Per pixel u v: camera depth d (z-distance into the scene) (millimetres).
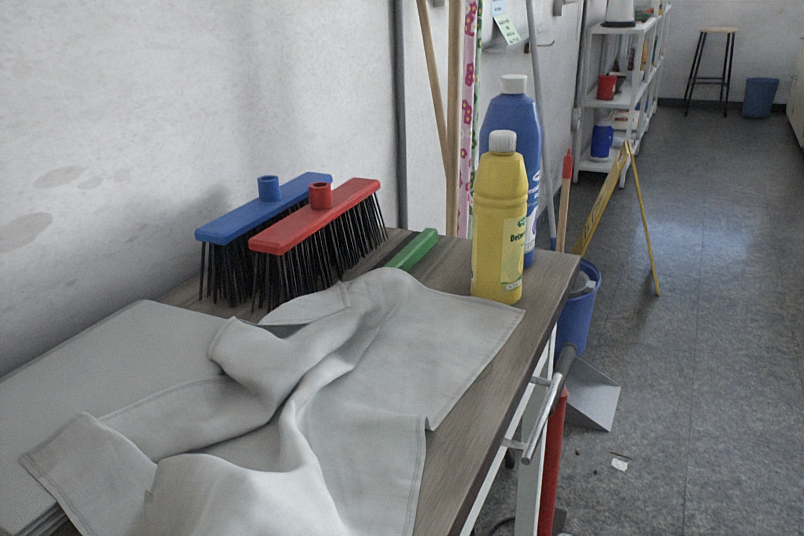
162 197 841
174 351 675
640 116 4219
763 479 1627
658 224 3217
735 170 3994
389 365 679
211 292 850
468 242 978
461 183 1245
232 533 372
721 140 4661
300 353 637
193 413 592
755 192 3610
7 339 672
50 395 611
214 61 889
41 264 694
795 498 1567
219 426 576
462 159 1224
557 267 888
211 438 562
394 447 558
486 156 730
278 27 1008
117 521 488
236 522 377
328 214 828
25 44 638
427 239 935
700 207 3419
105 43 723
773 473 1645
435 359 686
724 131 4900
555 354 2091
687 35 5500
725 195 3580
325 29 1133
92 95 718
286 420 535
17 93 639
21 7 628
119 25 736
